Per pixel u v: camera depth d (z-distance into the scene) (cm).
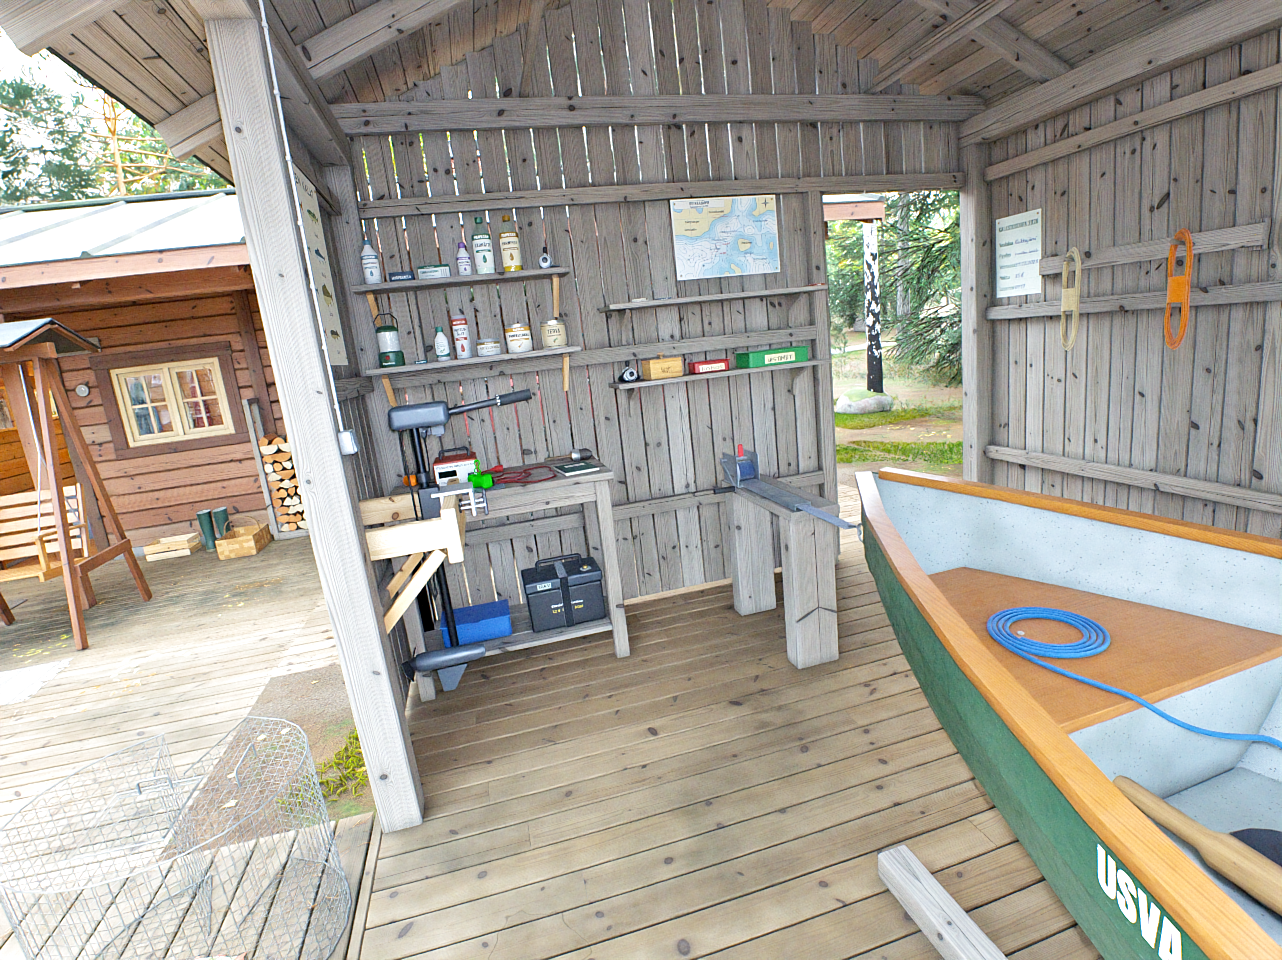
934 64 319.9
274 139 150.5
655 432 326.8
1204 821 113.0
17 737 265.1
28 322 350.6
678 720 232.2
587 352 306.1
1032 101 293.9
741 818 180.9
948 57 311.1
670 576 343.5
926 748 200.9
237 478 580.0
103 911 167.1
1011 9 267.4
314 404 163.7
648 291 312.9
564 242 298.4
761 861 164.8
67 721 275.5
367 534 185.5
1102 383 295.8
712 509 342.9
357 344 273.3
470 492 211.7
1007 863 154.4
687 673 264.4
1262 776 121.2
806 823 176.1
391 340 268.3
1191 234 241.0
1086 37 267.6
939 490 184.2
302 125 212.1
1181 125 242.2
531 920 155.0
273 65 152.4
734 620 308.8
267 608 395.6
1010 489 170.6
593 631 280.3
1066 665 125.7
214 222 451.7
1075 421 313.5
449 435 300.6
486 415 303.4
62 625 402.8
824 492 354.4
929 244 1026.2
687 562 344.7
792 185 317.6
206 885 168.6
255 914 162.5
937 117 328.5
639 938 146.6
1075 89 271.9
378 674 180.5
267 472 575.7
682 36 295.1
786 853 166.5
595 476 264.4
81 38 151.8
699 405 330.4
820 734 214.7
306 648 329.3
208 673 311.5
